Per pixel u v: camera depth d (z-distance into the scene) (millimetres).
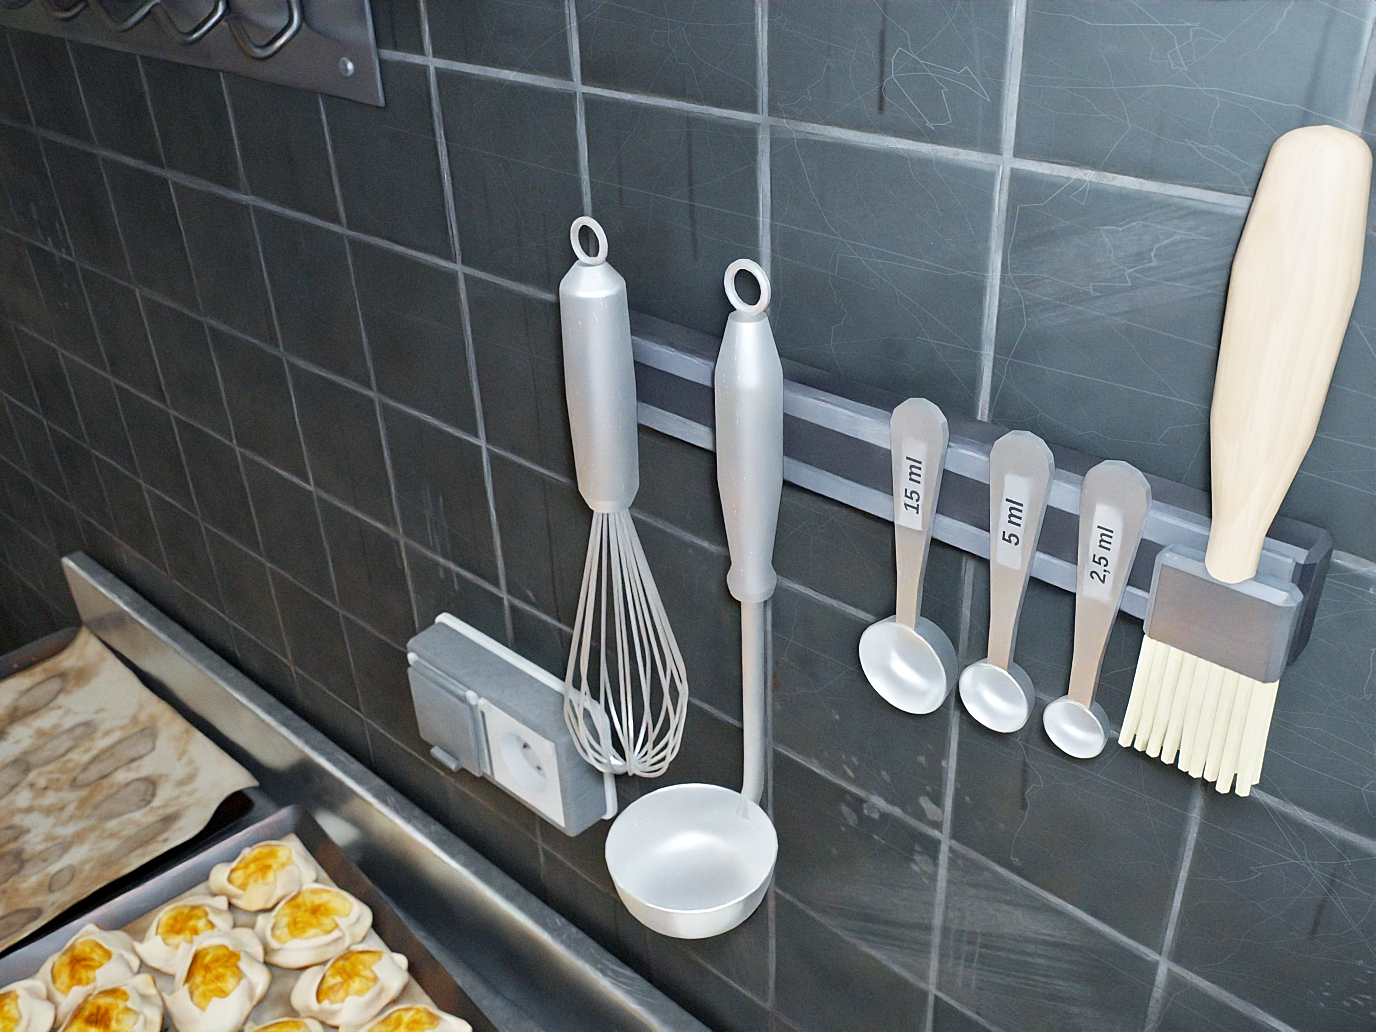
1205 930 473
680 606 619
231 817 1082
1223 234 363
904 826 569
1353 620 383
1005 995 569
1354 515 370
